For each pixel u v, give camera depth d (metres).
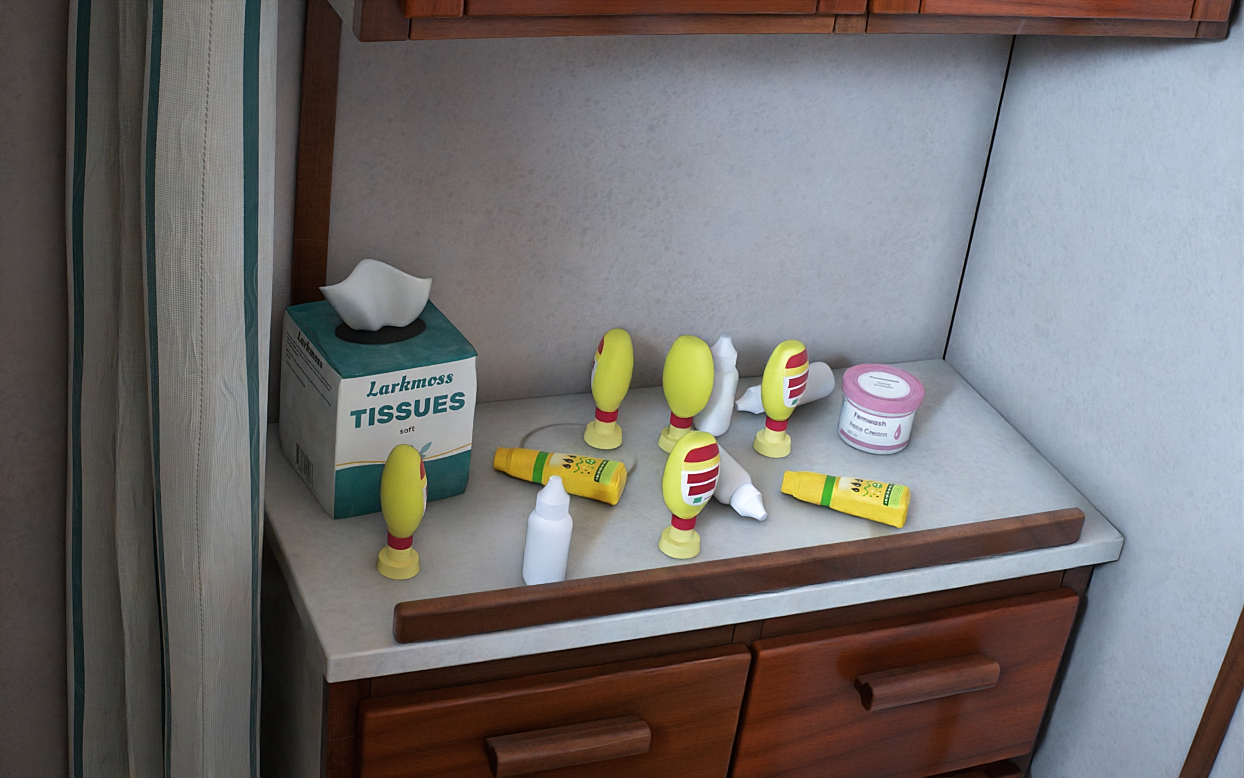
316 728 1.371
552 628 1.339
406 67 1.416
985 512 1.542
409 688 1.345
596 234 1.560
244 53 1.168
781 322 1.682
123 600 1.386
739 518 1.491
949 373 1.750
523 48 1.446
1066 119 1.561
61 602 1.543
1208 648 1.445
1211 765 1.445
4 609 1.525
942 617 1.501
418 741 1.346
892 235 1.679
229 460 1.306
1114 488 1.547
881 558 1.430
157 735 1.471
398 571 1.361
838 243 1.661
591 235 1.559
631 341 1.526
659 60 1.497
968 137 1.655
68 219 1.320
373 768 1.343
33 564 1.514
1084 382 1.574
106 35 1.244
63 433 1.463
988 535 1.464
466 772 1.380
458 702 1.342
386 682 1.333
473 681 1.364
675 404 1.545
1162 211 1.454
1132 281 1.500
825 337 1.710
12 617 1.532
